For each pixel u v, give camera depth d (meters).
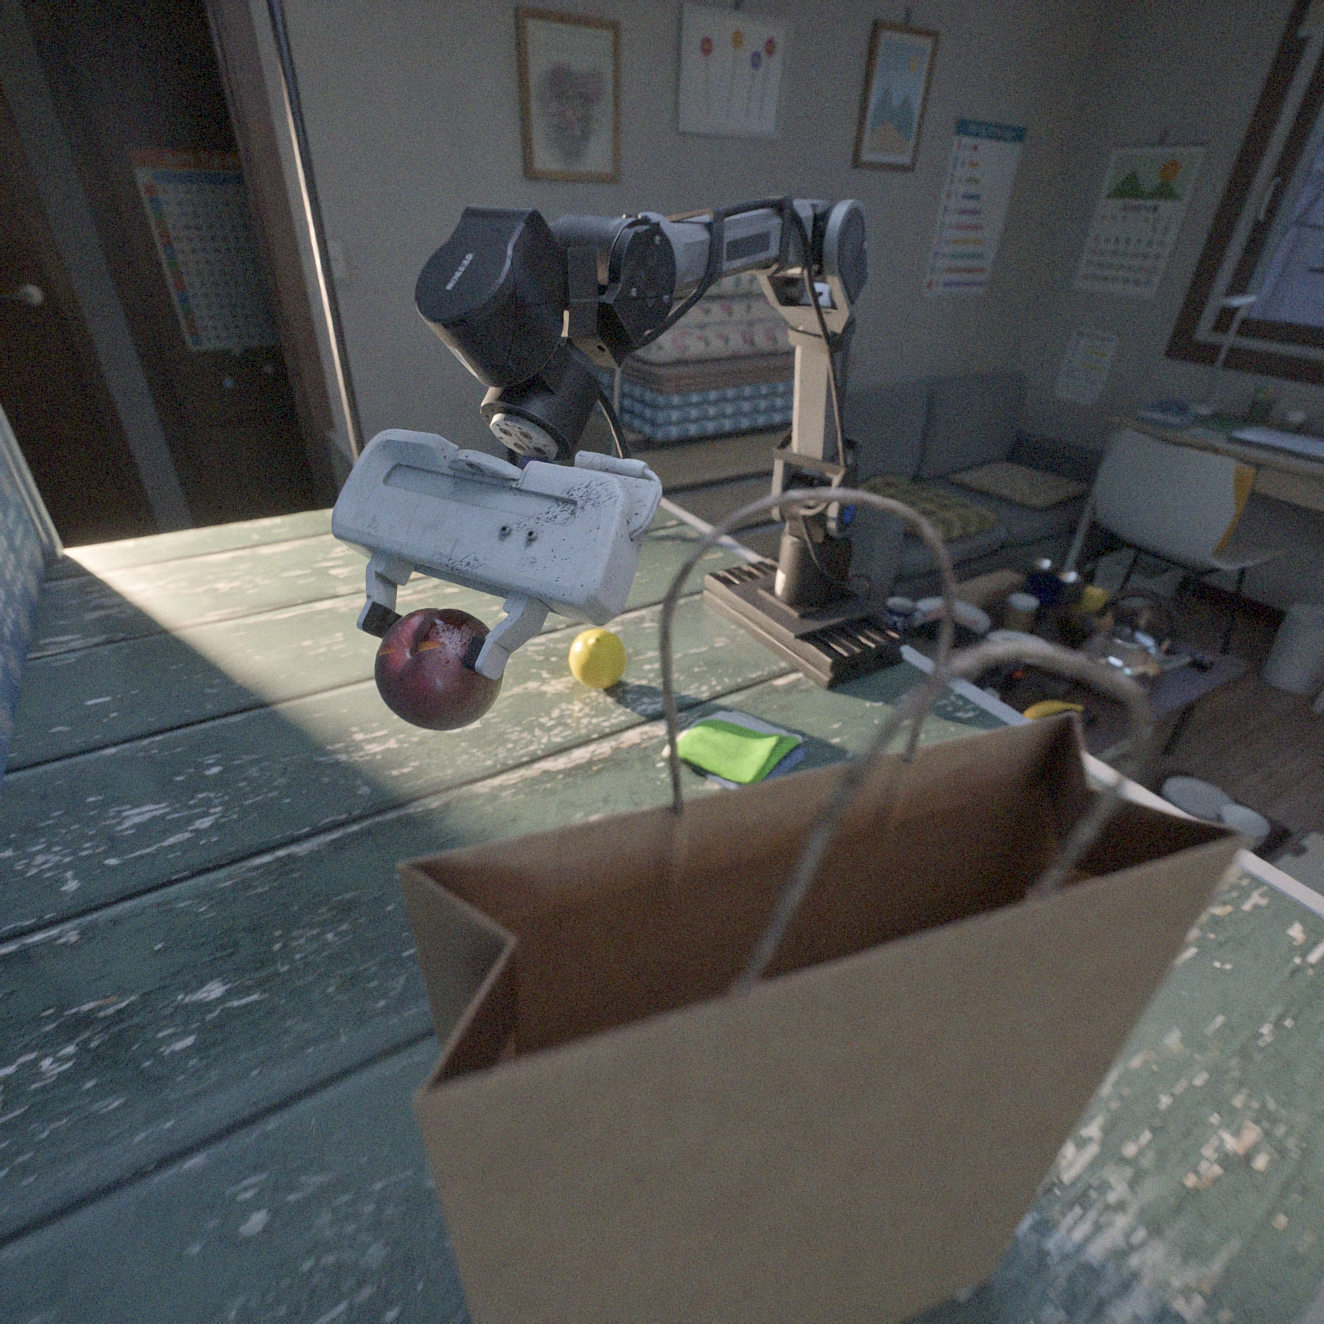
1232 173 2.646
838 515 0.811
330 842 0.615
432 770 0.694
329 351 2.032
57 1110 0.433
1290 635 2.467
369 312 2.039
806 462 0.791
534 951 0.242
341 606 0.955
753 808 0.238
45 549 1.029
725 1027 0.175
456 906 0.193
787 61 2.296
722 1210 0.224
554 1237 0.197
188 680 0.805
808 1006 0.183
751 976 0.168
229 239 2.808
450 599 0.981
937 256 3.010
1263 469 2.350
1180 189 2.792
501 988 0.182
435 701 0.397
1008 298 3.350
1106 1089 0.462
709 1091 0.187
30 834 0.612
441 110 1.909
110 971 0.509
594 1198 0.194
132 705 0.764
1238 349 2.764
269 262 1.894
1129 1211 0.407
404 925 0.548
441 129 1.928
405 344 2.125
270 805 0.649
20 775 0.671
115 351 2.743
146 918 0.546
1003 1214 0.329
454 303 0.362
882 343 3.079
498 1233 0.187
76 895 0.562
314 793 0.663
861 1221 0.269
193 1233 0.385
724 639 0.915
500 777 0.689
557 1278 0.210
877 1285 0.318
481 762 0.706
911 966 0.191
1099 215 3.048
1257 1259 0.390
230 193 2.746
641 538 0.398
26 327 2.629
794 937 0.295
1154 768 2.151
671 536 1.184
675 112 2.214
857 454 0.784
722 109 2.270
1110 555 3.089
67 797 0.649
